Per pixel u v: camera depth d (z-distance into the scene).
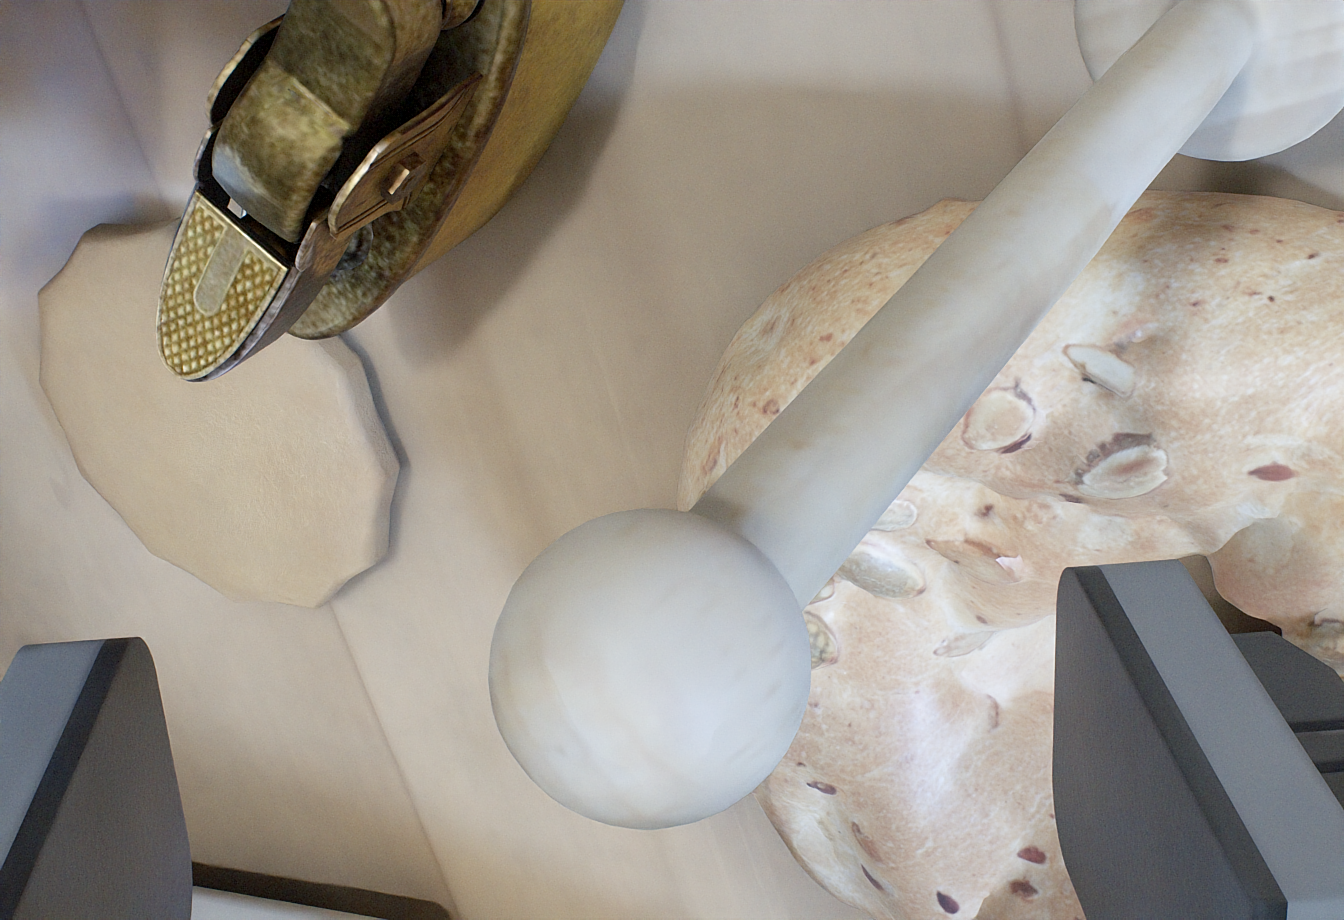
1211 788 0.095
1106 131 0.111
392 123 0.165
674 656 0.068
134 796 0.114
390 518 0.241
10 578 0.291
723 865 0.243
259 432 0.232
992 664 0.180
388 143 0.160
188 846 0.126
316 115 0.159
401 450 0.234
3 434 0.273
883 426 0.085
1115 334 0.149
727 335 0.200
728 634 0.069
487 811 0.262
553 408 0.218
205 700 0.282
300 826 0.286
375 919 0.269
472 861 0.269
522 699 0.070
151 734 0.119
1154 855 0.103
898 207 0.182
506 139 0.181
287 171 0.160
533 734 0.070
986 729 0.181
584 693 0.069
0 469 0.278
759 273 0.194
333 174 0.169
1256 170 0.163
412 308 0.221
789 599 0.073
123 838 0.111
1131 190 0.110
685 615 0.069
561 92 0.186
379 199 0.169
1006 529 0.163
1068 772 0.123
